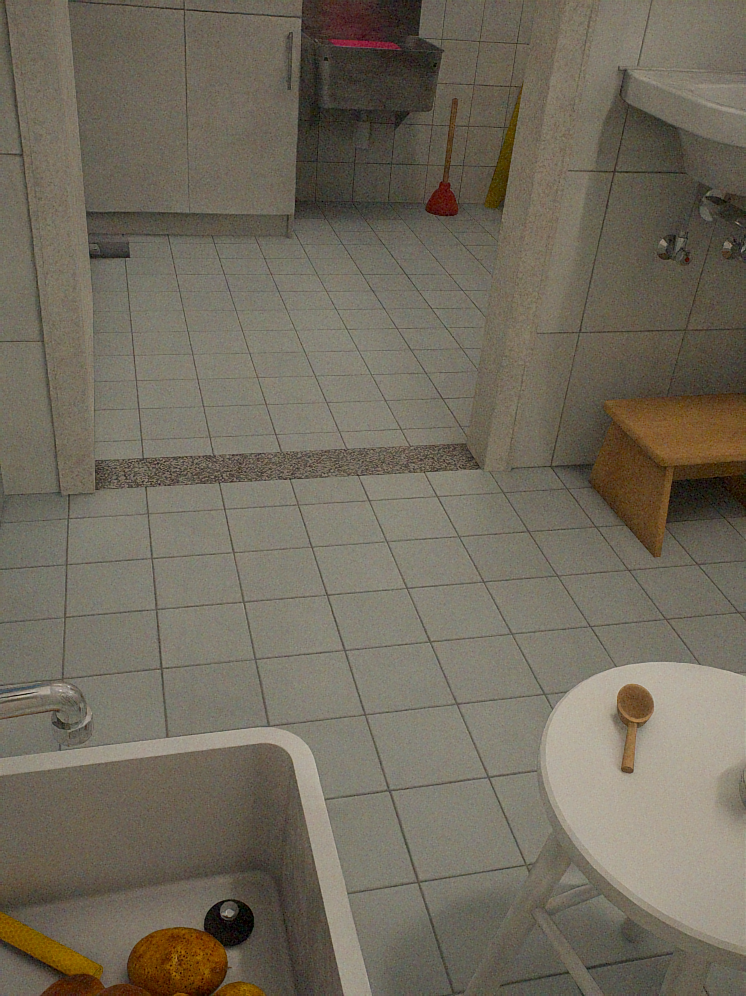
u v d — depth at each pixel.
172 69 3.093
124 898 1.037
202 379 2.480
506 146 3.859
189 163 3.258
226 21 3.057
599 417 2.206
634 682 0.974
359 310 2.971
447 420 2.403
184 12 3.018
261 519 1.965
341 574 1.832
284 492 2.059
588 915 1.263
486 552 1.934
